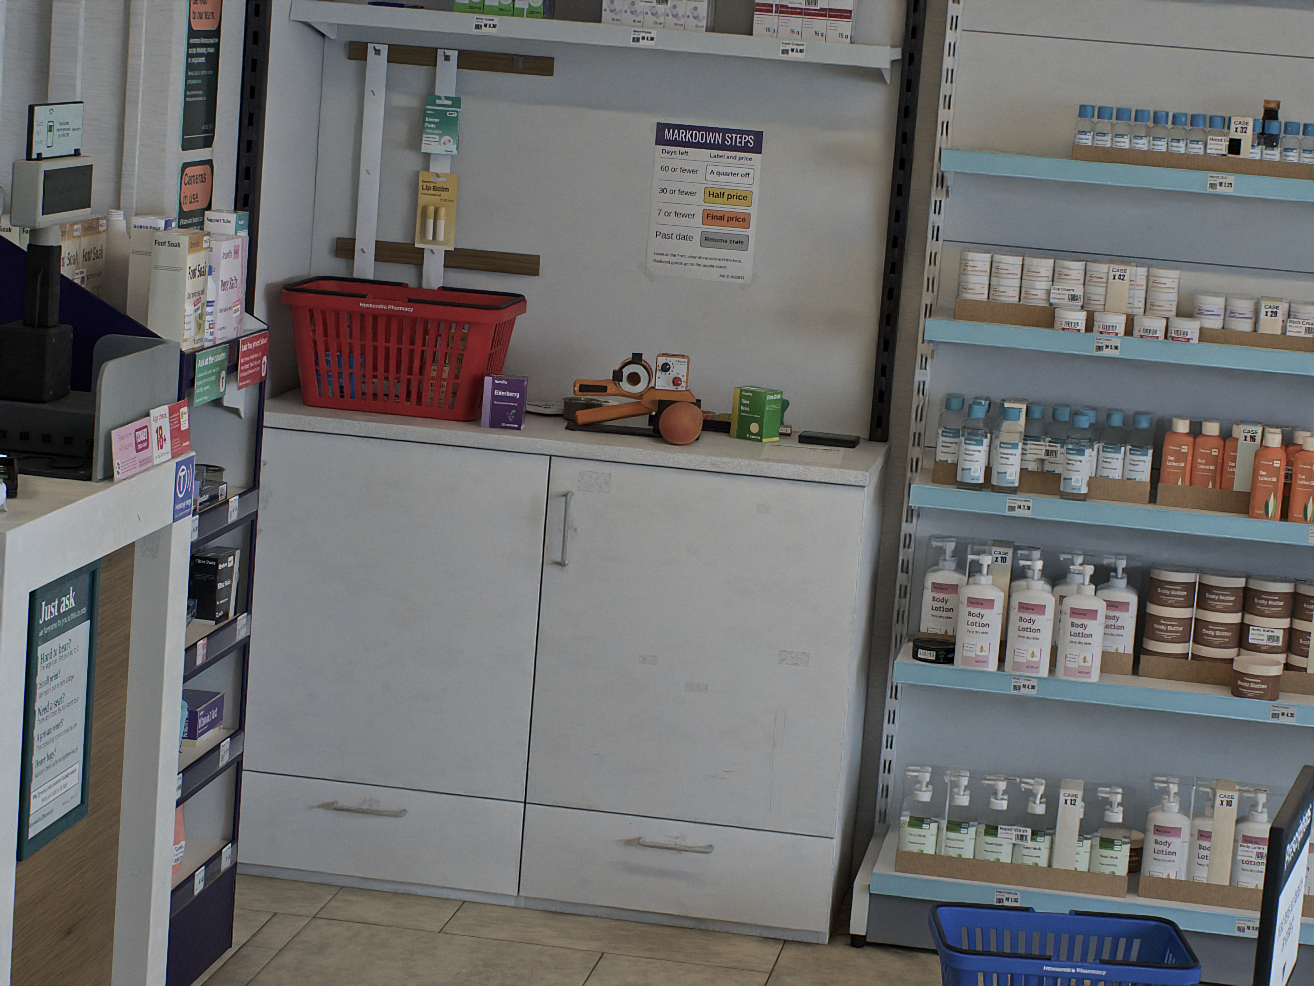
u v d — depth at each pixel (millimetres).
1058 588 6231
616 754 6173
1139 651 6390
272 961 5810
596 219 6478
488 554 6159
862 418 6449
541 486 6125
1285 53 6192
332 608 6222
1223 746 6389
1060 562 6391
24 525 4462
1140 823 6436
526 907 6263
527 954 5969
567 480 6116
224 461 5748
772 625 6092
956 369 6371
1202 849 6083
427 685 6213
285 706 6263
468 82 6481
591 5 6422
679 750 6153
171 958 5507
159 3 5681
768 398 6279
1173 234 6271
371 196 6524
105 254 5563
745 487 6065
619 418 6262
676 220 6452
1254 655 6184
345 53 6512
